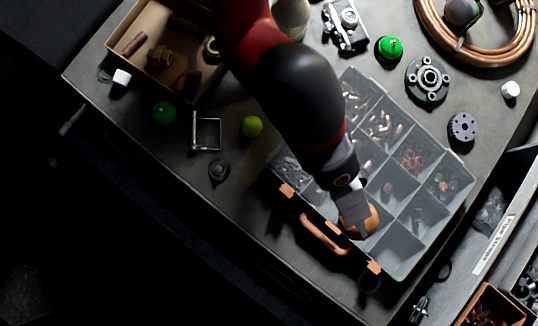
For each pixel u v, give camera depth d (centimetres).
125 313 169.5
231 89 98.9
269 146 97.5
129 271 171.6
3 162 176.1
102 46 99.9
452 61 100.5
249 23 52.7
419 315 100.9
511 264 80.0
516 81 100.3
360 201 58.7
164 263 126.0
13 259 171.1
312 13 101.4
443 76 97.1
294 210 95.9
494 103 99.5
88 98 98.5
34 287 169.8
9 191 174.6
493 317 78.4
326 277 94.3
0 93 132.2
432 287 107.8
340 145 52.3
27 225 173.0
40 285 170.0
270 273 101.0
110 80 98.7
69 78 98.9
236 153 97.2
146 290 170.8
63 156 129.5
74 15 90.3
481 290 74.9
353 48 98.3
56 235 172.8
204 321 169.7
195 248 117.9
